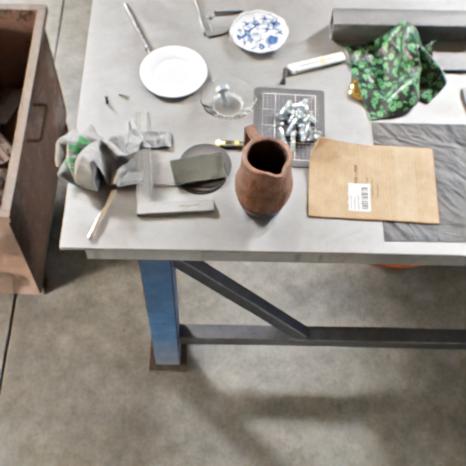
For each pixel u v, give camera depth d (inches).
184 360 95.80
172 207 66.59
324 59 75.61
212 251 65.26
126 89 73.88
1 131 102.32
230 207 67.30
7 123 103.81
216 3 80.07
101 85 74.06
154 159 69.75
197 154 69.79
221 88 72.20
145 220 66.42
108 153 67.64
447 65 75.84
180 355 95.78
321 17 79.38
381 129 72.05
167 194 67.84
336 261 70.08
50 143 101.64
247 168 61.25
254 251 65.18
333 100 73.77
